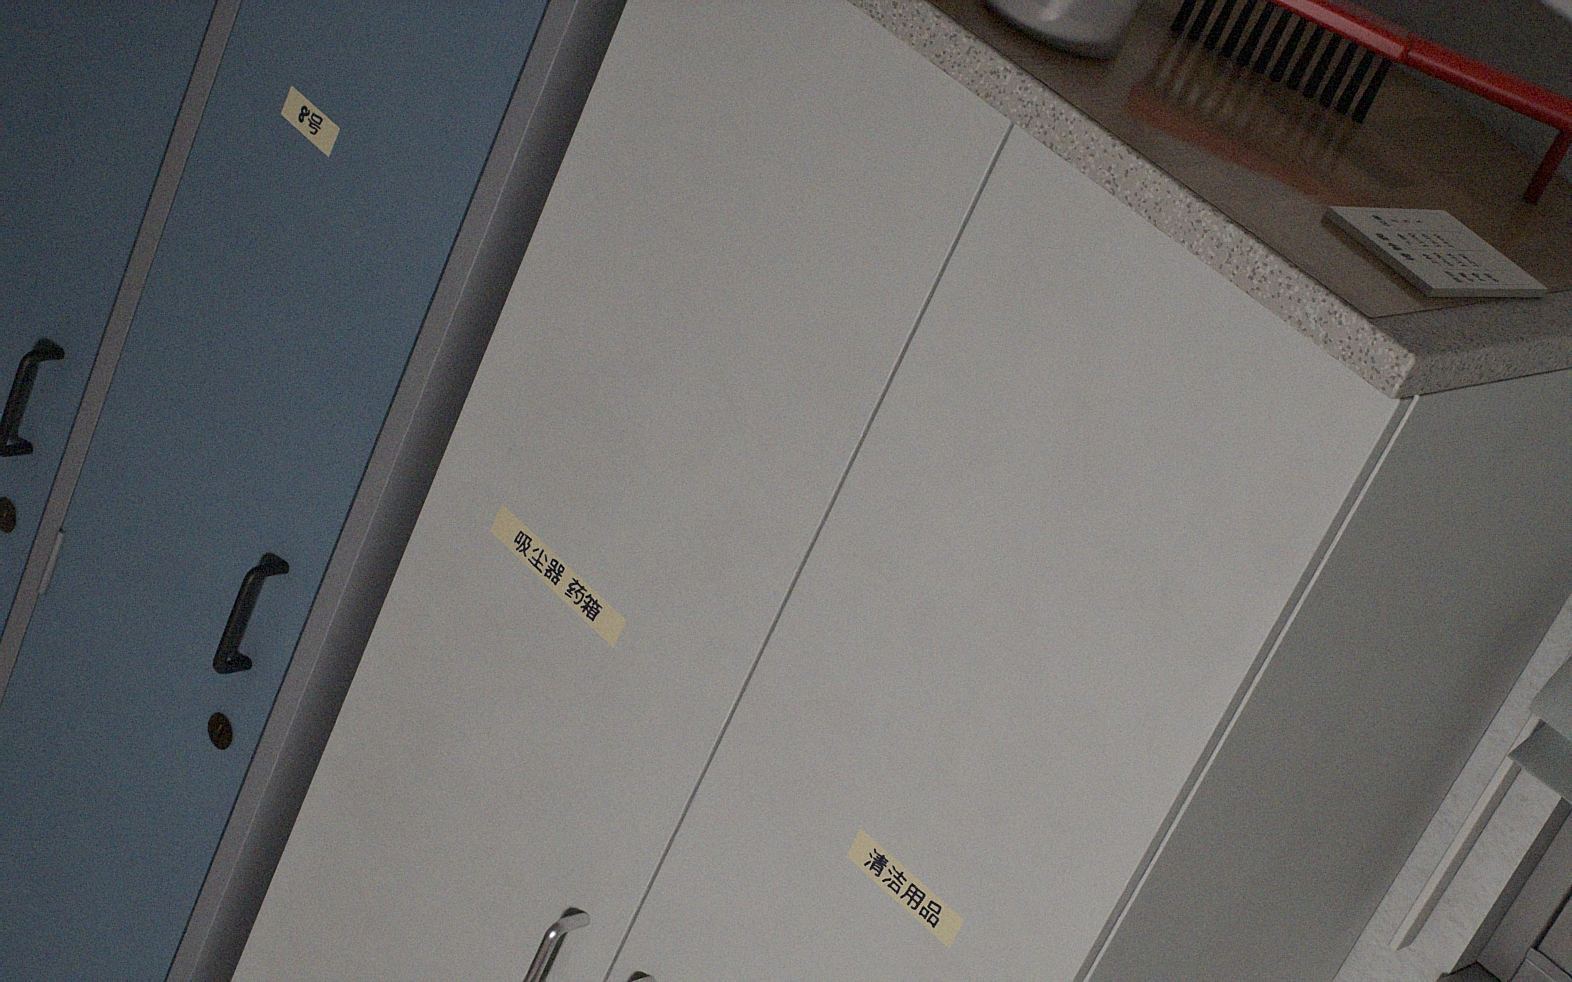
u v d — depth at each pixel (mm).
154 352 2501
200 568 2504
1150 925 2094
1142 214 1928
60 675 2632
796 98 2098
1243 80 2128
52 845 2671
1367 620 2030
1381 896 2403
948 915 2116
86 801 2635
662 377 2205
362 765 2450
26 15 2539
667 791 2257
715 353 2172
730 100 2133
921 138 2040
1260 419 1915
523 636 2324
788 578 2161
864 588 2121
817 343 2116
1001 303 2020
